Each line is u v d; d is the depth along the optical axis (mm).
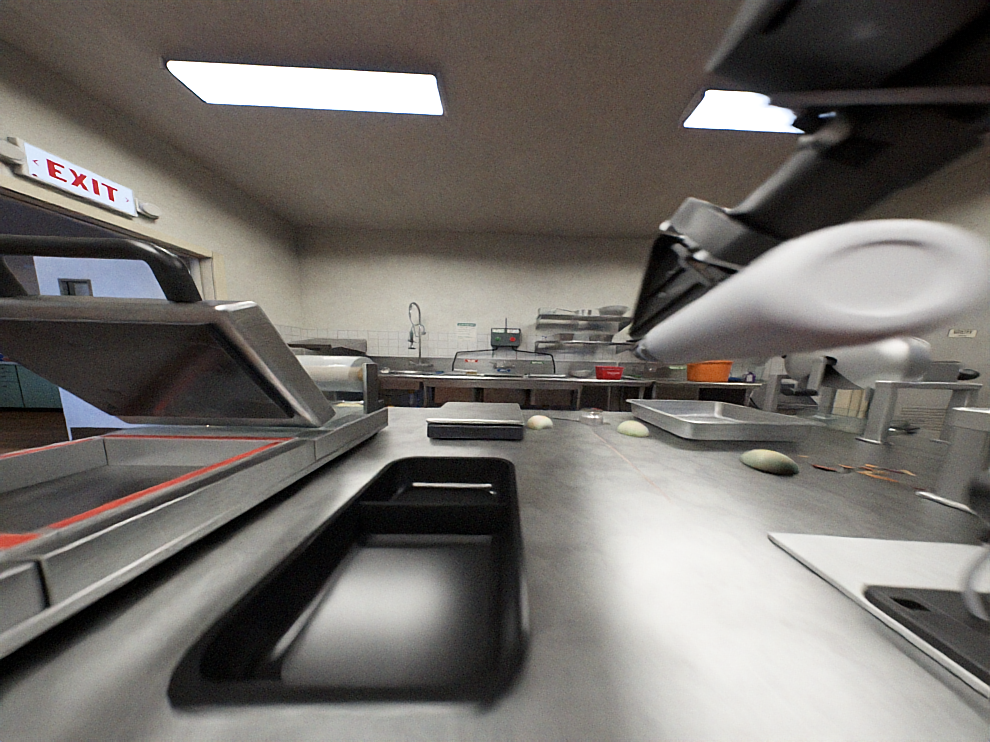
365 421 428
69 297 222
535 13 865
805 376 686
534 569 186
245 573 177
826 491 313
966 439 281
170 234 1486
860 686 123
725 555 205
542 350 2576
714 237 131
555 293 2502
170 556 190
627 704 115
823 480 343
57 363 240
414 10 865
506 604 143
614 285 2504
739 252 126
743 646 139
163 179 1446
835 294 63
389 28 915
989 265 55
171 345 225
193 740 101
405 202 1961
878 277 60
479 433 462
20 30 949
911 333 60
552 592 169
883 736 107
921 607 154
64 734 102
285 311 2285
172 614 148
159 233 1428
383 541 209
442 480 303
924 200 1617
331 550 181
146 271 1643
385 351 2542
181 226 1535
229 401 280
